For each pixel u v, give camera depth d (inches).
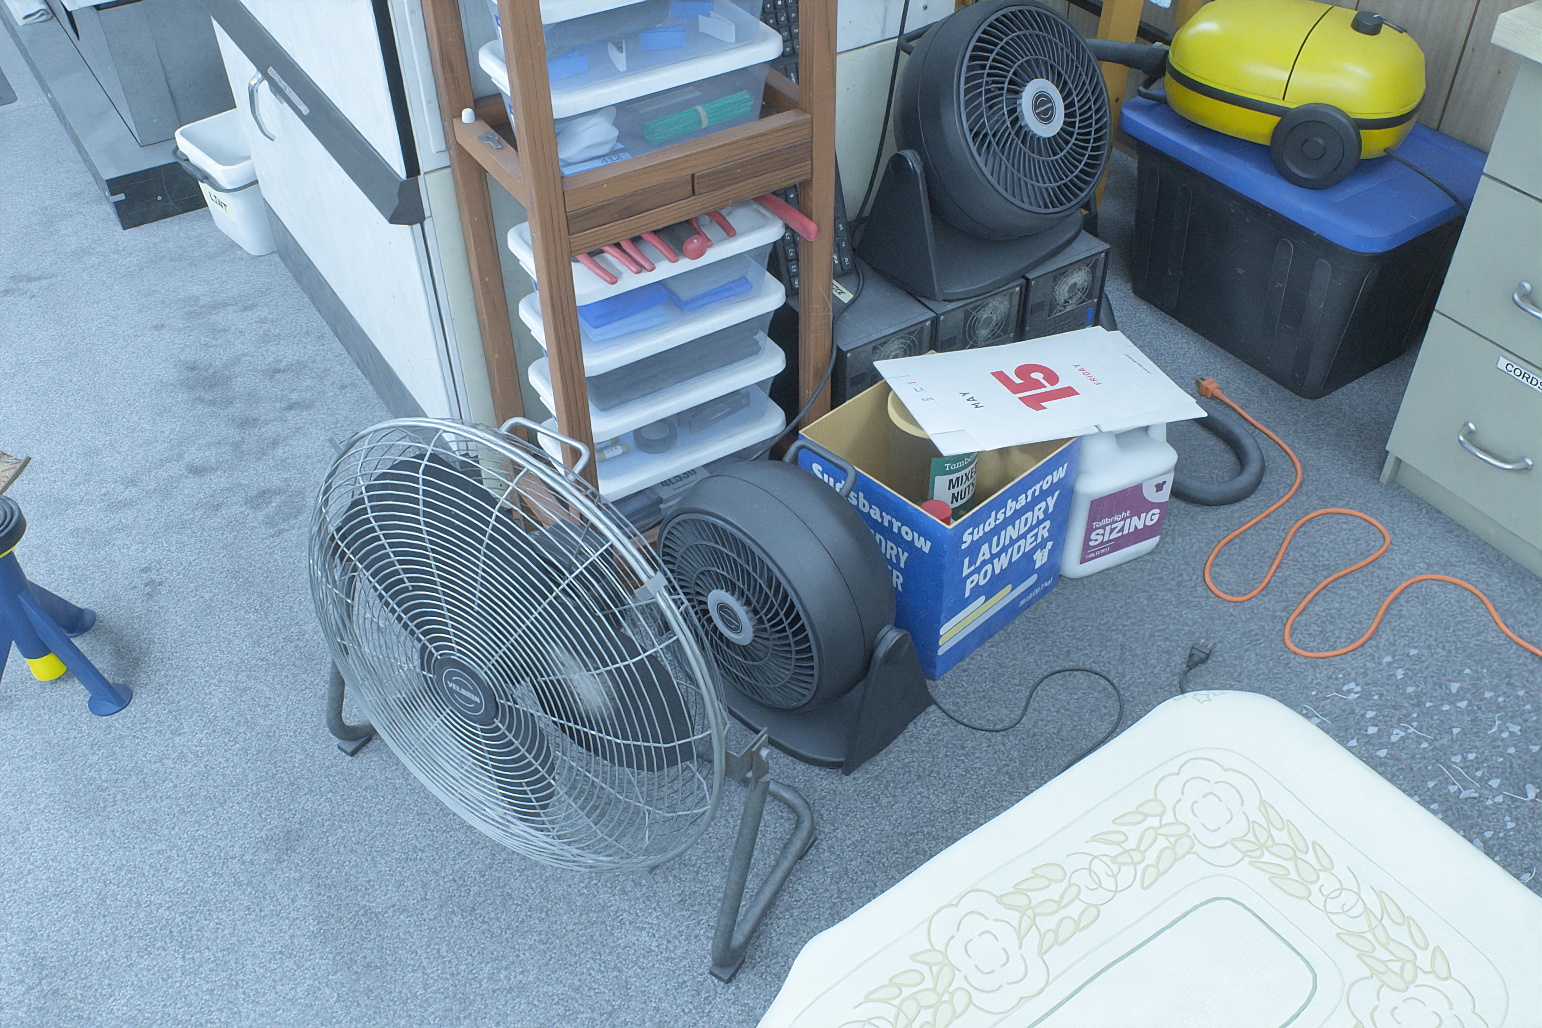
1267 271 98.01
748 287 80.14
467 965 68.41
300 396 102.23
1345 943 52.18
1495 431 84.23
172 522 92.31
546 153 64.69
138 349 106.78
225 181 110.75
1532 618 84.74
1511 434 83.37
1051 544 83.53
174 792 76.22
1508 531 87.97
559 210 66.79
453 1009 66.72
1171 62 96.74
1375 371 103.17
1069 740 78.24
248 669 82.74
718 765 59.76
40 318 109.99
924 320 84.40
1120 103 110.31
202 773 77.15
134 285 113.34
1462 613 85.10
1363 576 87.52
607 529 56.41
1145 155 102.64
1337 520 91.33
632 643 58.30
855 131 89.72
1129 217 119.61
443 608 65.44
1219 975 51.41
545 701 60.23
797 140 72.33
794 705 74.50
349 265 93.34
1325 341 96.72
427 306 80.00
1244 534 90.44
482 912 70.57
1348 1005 50.32
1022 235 84.14
